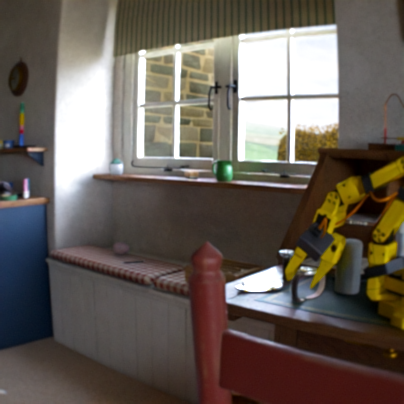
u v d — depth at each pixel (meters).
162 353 1.971
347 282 0.833
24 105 2.620
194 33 2.244
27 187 2.507
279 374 0.400
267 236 2.143
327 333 0.692
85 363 2.242
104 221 2.738
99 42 2.594
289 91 2.067
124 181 2.703
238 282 0.933
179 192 2.451
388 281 0.713
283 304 0.794
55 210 2.478
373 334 0.644
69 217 2.548
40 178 2.543
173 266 2.156
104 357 2.226
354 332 0.663
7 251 2.316
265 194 2.135
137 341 2.063
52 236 2.504
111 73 2.686
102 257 2.299
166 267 2.135
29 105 2.584
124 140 2.712
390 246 0.706
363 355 0.979
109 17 2.627
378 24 1.351
